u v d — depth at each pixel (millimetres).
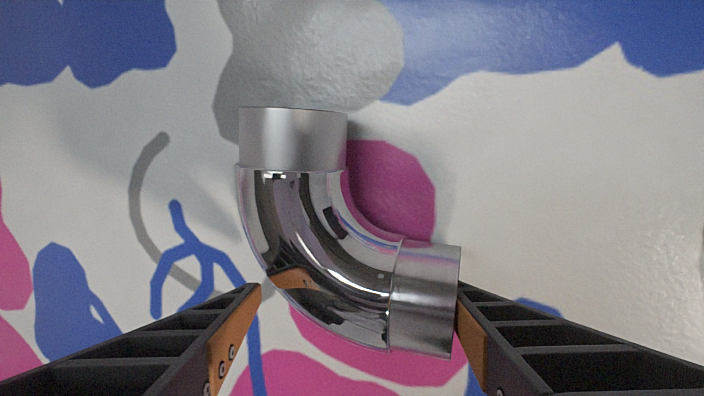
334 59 161
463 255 157
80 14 192
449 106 151
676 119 132
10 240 228
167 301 202
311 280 130
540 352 86
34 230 221
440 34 148
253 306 139
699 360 140
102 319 216
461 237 157
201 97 180
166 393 77
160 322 111
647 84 132
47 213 217
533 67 141
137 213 199
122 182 199
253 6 167
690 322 139
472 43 146
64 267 219
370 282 127
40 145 211
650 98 133
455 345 163
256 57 170
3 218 227
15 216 224
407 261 130
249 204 134
